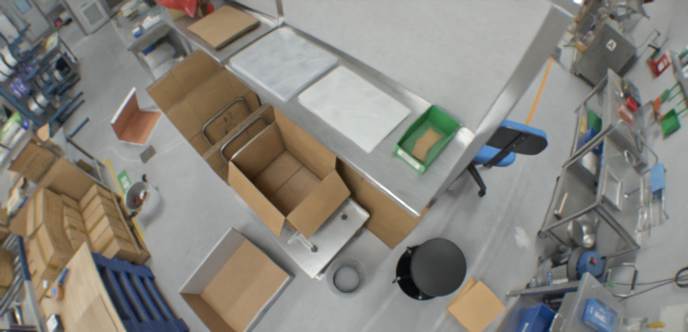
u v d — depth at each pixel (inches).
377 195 57.43
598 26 86.67
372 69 33.24
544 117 99.47
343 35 32.22
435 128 29.94
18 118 34.75
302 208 48.60
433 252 55.16
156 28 75.10
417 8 22.15
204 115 60.19
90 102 102.32
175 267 68.08
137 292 53.73
